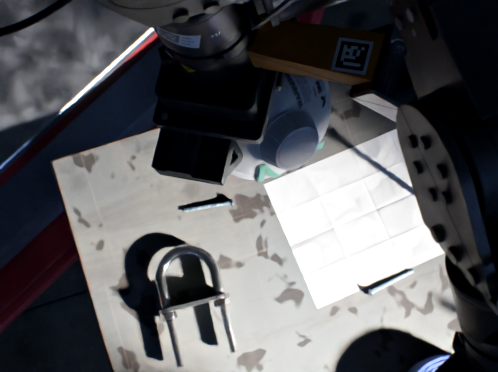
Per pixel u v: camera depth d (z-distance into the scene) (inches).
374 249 29.63
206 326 28.89
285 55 17.51
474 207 12.06
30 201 49.08
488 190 12.04
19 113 31.24
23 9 31.99
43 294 57.84
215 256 29.34
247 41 17.52
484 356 15.43
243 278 29.25
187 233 29.45
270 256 29.43
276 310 29.09
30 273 52.24
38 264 52.37
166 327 28.82
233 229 29.54
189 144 19.80
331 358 28.88
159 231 29.41
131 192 29.62
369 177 30.10
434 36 12.31
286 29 17.68
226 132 18.99
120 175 29.72
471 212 12.08
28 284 52.11
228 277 29.23
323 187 29.95
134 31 32.02
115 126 50.13
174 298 29.01
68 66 31.65
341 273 29.42
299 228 29.64
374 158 30.23
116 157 29.83
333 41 17.30
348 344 28.99
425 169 13.14
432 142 12.28
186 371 28.58
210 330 28.87
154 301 28.96
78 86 31.53
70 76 31.59
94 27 31.98
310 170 30.05
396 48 16.98
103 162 29.77
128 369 28.51
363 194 29.97
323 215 29.77
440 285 29.51
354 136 30.36
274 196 29.81
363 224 29.77
